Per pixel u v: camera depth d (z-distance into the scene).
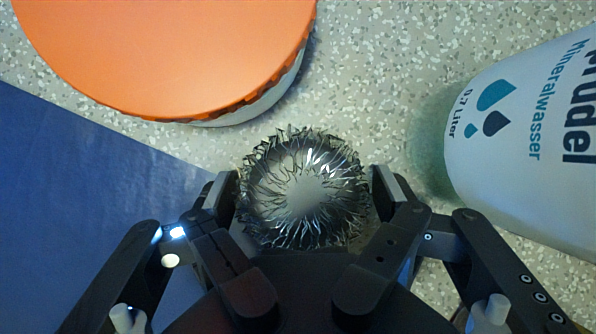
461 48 0.184
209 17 0.104
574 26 0.185
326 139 0.185
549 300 0.086
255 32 0.105
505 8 0.183
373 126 0.185
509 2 0.183
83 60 0.104
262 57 0.106
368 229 0.189
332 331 0.082
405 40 0.183
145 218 0.184
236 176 0.185
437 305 0.193
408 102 0.185
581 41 0.085
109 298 0.095
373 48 0.182
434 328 0.082
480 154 0.111
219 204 0.142
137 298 0.106
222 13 0.104
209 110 0.106
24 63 0.178
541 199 0.088
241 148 0.184
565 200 0.080
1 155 0.179
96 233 0.184
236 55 0.105
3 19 0.176
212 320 0.088
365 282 0.086
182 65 0.105
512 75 0.105
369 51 0.182
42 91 0.179
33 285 0.184
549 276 0.193
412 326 0.083
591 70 0.075
